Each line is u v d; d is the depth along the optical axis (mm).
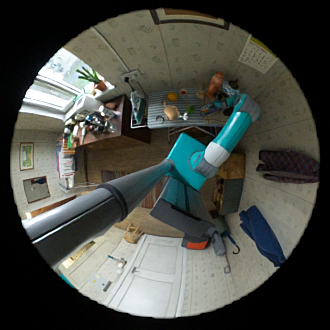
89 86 524
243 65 219
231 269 471
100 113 696
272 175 407
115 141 1053
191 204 344
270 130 437
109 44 130
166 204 277
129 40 151
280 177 313
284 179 268
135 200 109
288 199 206
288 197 212
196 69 423
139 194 122
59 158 940
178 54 300
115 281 398
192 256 1043
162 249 1291
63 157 1028
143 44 205
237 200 955
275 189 390
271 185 452
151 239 1560
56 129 850
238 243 690
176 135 1480
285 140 271
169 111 565
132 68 402
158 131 1525
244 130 226
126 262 865
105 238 1353
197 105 597
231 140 259
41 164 622
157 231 1678
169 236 1642
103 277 360
